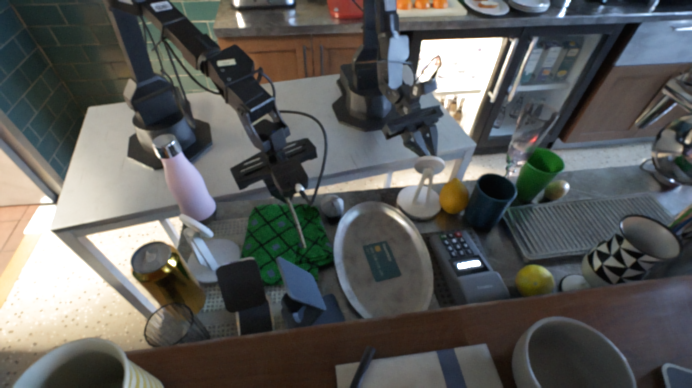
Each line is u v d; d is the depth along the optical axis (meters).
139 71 0.715
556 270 0.667
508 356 0.383
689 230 0.505
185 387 0.354
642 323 0.413
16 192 1.805
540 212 0.733
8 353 1.381
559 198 0.771
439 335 0.396
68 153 1.982
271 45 1.470
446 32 1.560
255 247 0.645
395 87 0.788
